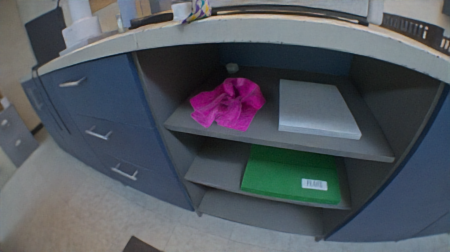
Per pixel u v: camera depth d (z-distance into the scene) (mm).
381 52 158
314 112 419
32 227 692
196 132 446
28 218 742
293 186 519
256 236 759
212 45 713
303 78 636
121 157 675
